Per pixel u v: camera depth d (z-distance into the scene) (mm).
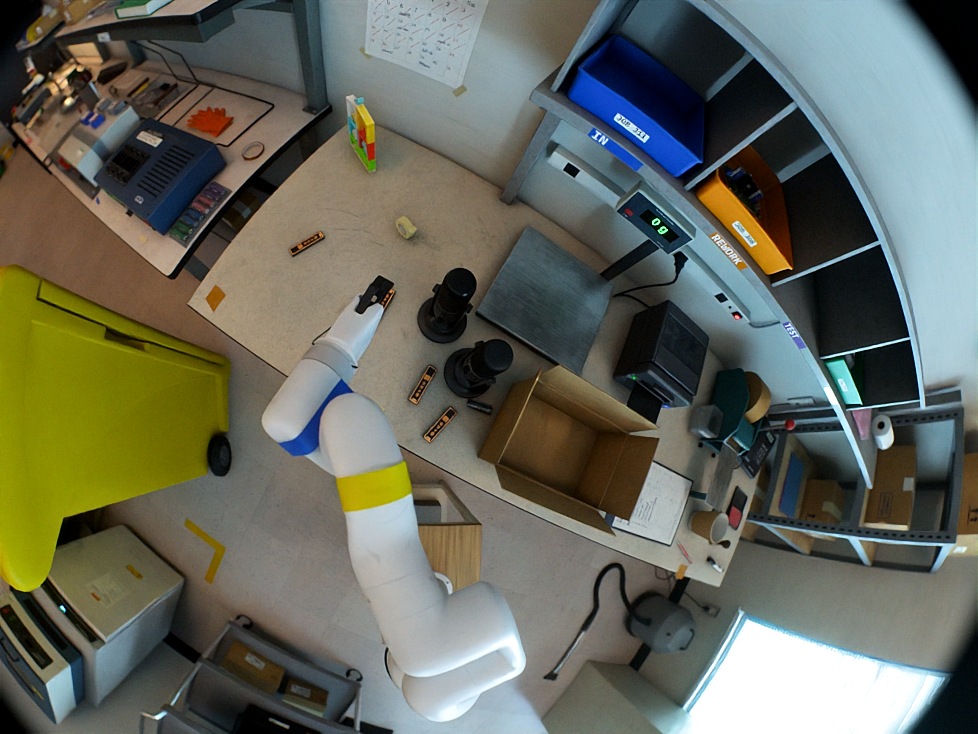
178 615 1095
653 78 376
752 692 773
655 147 320
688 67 345
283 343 689
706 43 283
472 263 825
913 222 198
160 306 1359
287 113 773
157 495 1211
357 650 1331
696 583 1672
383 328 748
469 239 834
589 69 341
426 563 325
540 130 601
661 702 1120
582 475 788
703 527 791
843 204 241
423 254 798
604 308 844
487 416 772
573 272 838
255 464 1393
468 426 758
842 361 358
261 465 1400
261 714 714
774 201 388
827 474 1094
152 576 948
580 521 552
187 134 589
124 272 1304
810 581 936
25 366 273
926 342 299
